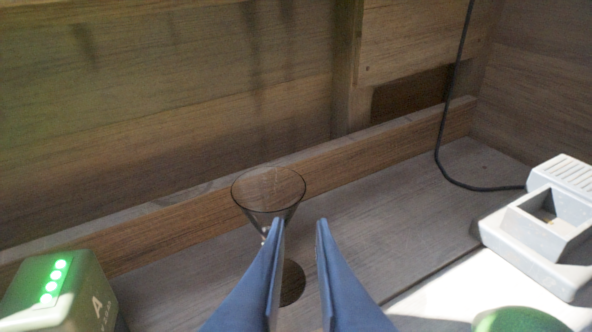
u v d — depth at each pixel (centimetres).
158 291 39.2
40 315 23.7
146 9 33.2
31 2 25.0
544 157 60.9
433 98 68.5
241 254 43.2
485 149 60.8
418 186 53.1
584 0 49.7
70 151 40.1
